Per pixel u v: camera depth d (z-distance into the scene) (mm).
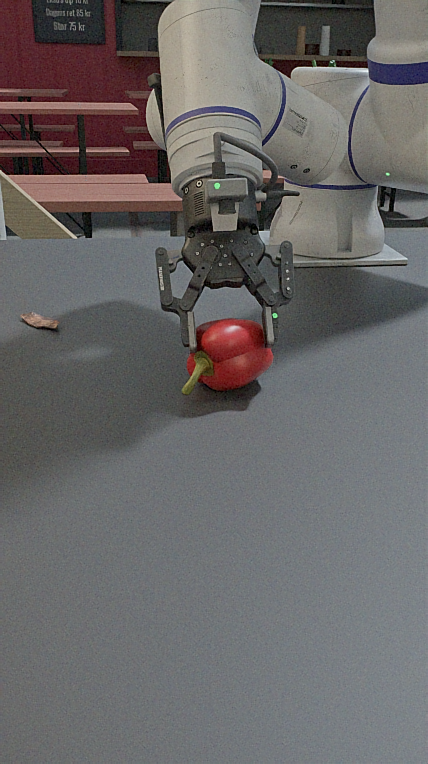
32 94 4963
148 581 455
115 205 2999
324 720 363
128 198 3036
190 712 366
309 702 373
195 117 682
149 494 545
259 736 354
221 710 367
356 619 429
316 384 734
